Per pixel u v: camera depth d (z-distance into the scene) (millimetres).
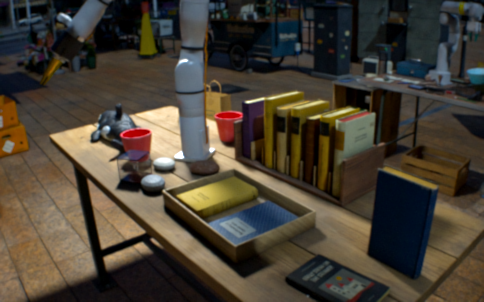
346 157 1073
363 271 829
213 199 1072
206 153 1435
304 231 981
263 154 1323
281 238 937
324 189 1150
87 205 1774
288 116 1208
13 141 3667
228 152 1485
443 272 802
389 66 3275
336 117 1089
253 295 777
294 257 889
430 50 6520
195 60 1319
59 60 1201
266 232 905
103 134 1629
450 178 2659
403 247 793
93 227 1822
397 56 7071
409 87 2507
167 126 1796
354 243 928
